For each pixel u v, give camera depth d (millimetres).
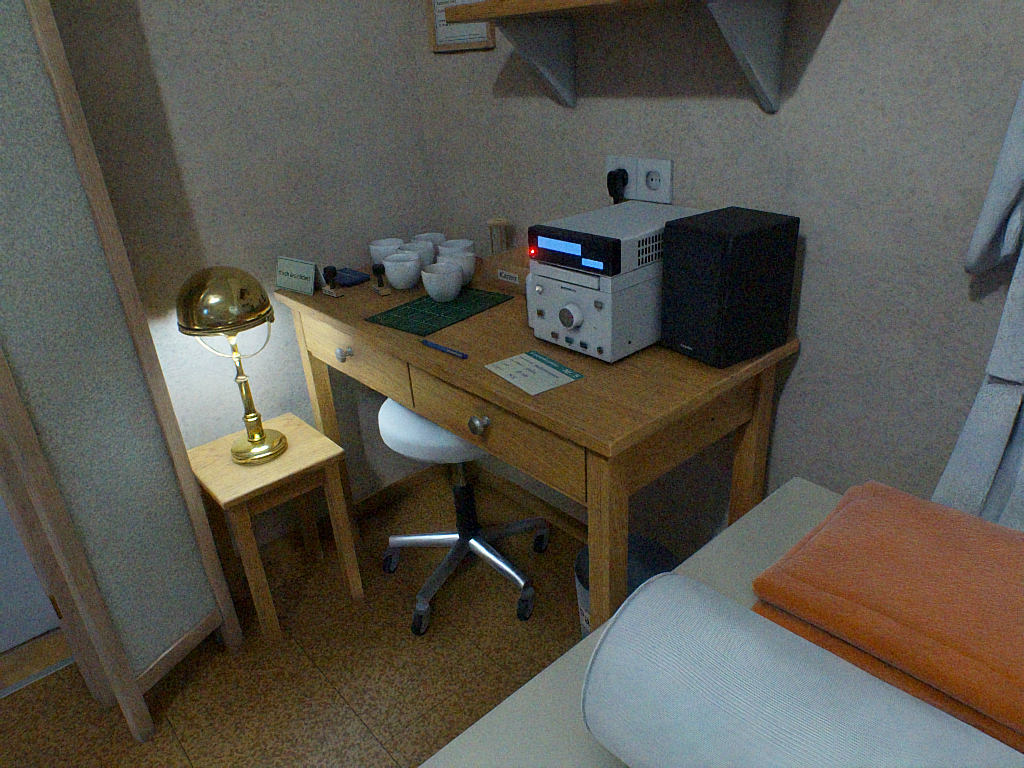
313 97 1672
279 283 1704
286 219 1713
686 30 1226
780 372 1309
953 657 654
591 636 821
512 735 707
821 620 715
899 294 1102
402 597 1796
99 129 1406
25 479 1177
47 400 1188
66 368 1211
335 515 1670
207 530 1530
